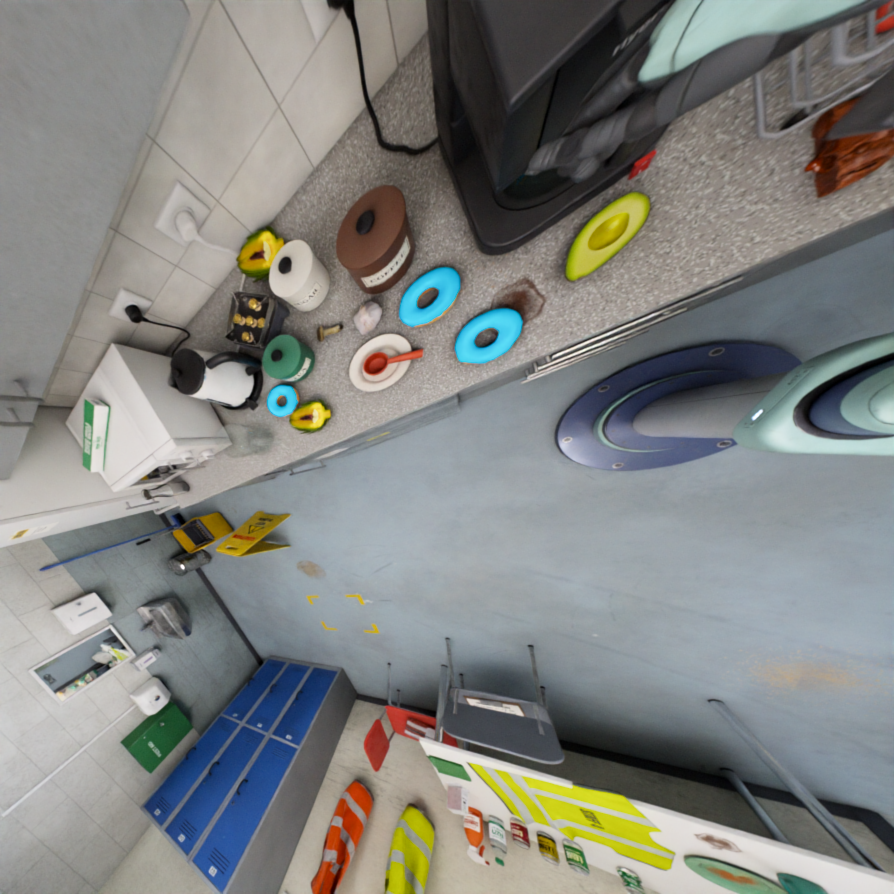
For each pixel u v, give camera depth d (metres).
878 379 0.377
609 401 0.969
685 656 1.238
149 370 0.743
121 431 0.835
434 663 2.003
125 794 2.046
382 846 1.567
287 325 0.678
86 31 0.171
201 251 0.608
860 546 0.876
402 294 0.544
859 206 0.314
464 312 0.513
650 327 0.879
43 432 0.951
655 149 0.355
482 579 1.535
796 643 1.047
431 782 1.785
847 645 0.986
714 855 0.941
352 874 1.498
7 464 0.736
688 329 0.847
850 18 0.129
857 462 0.811
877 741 1.062
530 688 1.707
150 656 2.335
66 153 0.218
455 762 1.408
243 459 0.954
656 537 1.102
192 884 1.683
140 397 0.721
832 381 0.421
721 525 1.001
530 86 0.227
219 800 1.764
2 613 1.814
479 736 1.192
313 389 0.720
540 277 0.450
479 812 1.493
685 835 0.960
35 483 0.895
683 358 0.852
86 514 1.130
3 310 0.325
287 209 0.571
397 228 0.425
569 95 0.246
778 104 0.310
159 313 0.738
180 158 0.443
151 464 0.842
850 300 0.711
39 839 1.678
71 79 0.186
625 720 1.507
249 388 0.767
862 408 0.382
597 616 1.338
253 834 1.521
